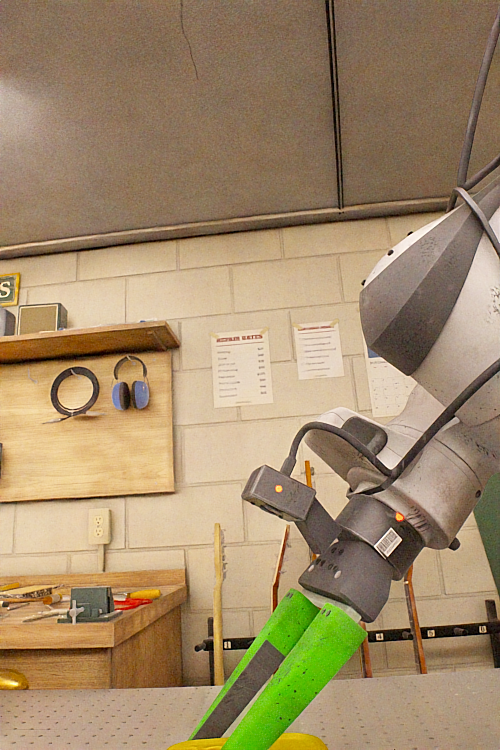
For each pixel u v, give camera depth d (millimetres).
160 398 1830
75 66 1248
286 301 1920
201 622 1643
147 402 1795
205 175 1690
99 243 2044
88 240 2017
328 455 396
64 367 1900
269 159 1634
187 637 1634
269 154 1612
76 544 1749
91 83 1302
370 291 322
